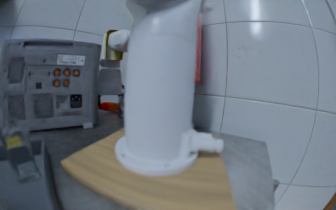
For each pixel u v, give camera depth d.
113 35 0.309
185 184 0.104
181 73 0.123
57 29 0.268
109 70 0.375
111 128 0.282
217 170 0.127
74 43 0.208
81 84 0.245
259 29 0.243
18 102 0.119
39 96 0.172
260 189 0.093
